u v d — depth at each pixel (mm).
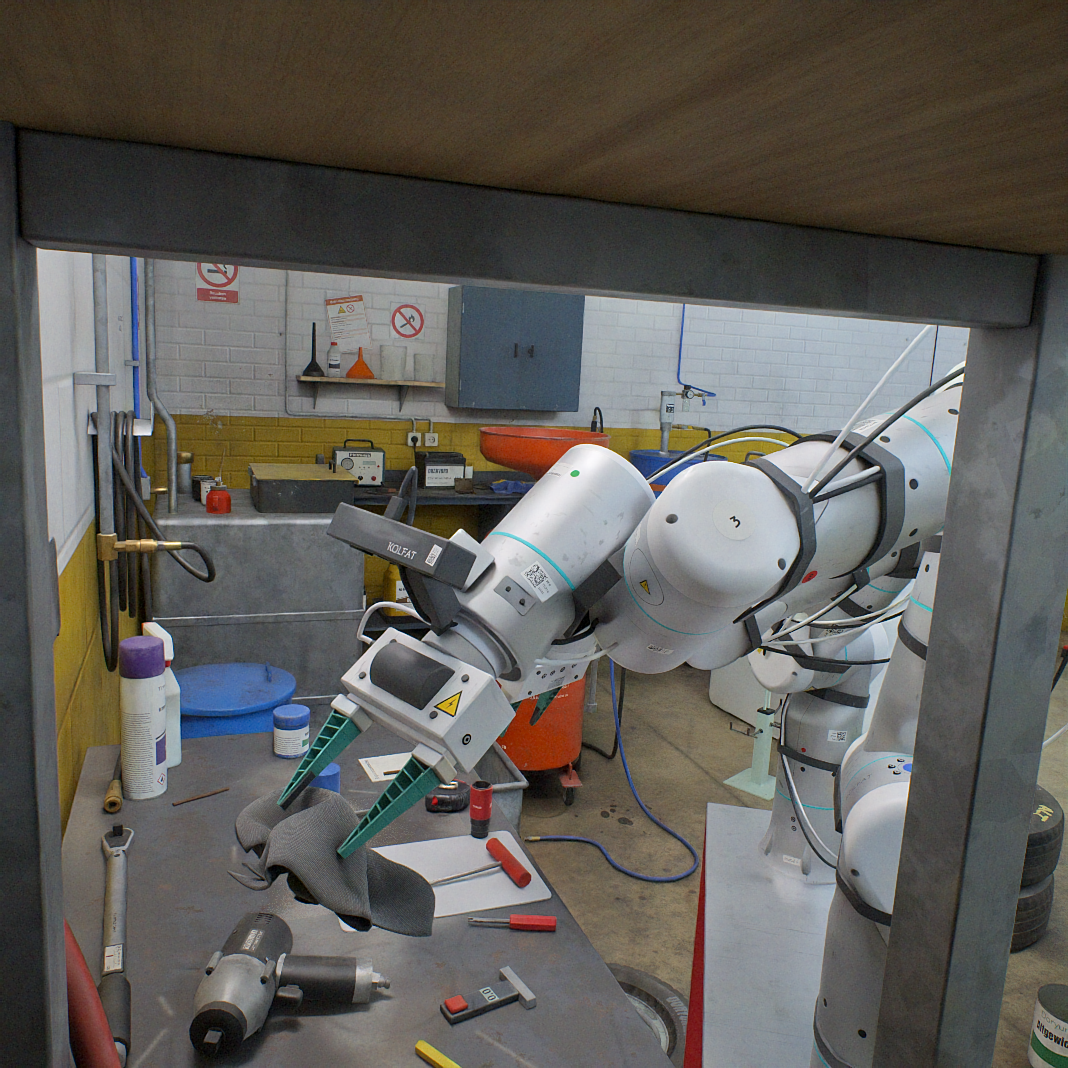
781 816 1496
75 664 1523
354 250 291
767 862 1504
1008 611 410
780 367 6077
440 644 683
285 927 1019
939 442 685
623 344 5662
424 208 296
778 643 1033
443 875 1233
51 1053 300
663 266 328
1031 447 397
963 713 429
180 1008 962
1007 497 404
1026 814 438
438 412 5341
